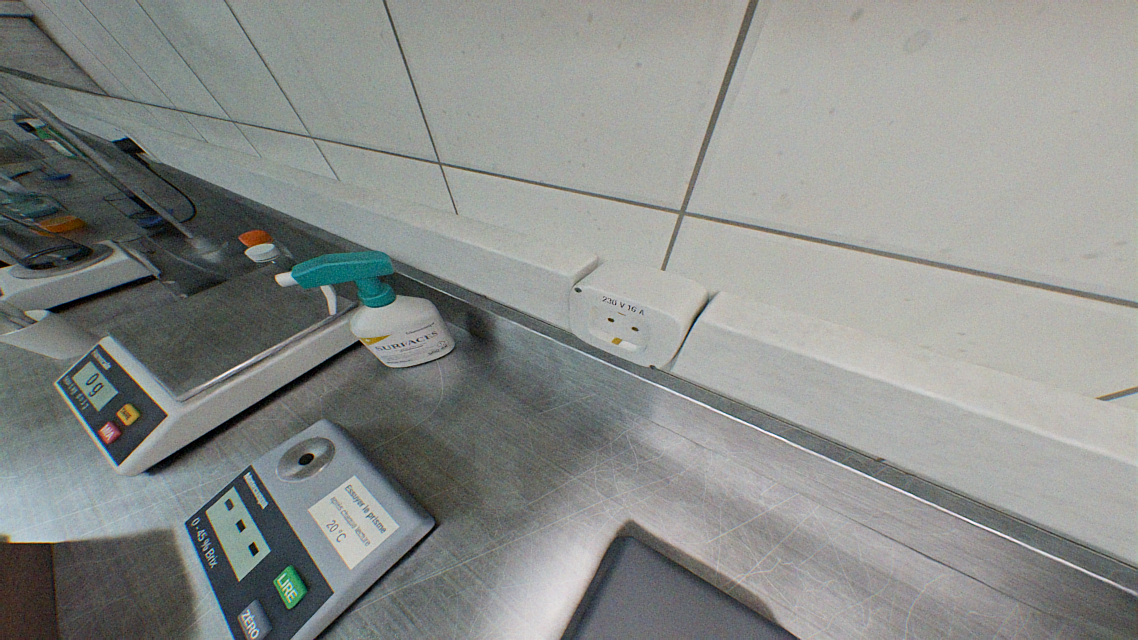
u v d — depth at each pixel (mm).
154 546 292
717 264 198
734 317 189
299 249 698
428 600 260
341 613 255
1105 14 83
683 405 307
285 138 386
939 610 249
